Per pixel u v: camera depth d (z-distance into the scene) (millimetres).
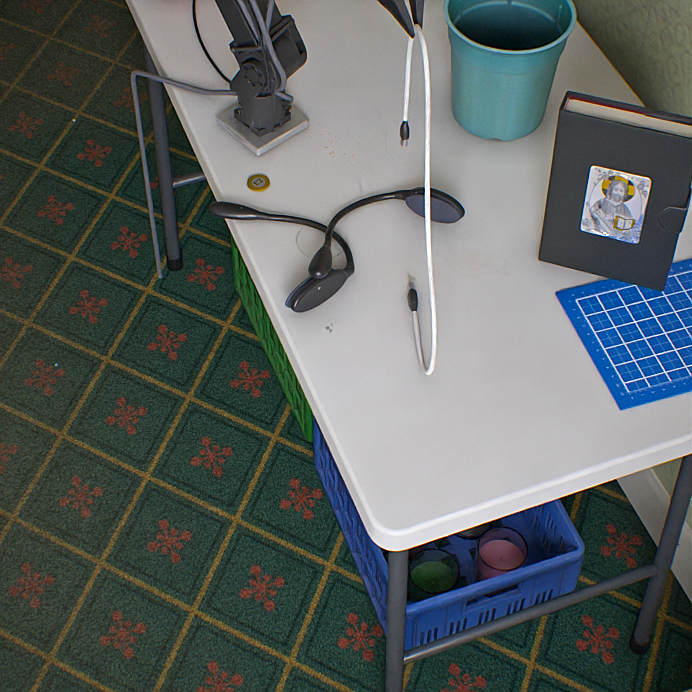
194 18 1904
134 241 2660
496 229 1650
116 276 2600
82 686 2060
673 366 1510
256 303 2449
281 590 2168
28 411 2392
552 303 1573
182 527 2242
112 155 2817
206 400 2410
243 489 2290
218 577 2182
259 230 1646
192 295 2570
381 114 1784
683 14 1728
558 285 1591
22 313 2538
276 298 1576
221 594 2162
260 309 2408
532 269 1607
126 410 2395
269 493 2285
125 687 2060
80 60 3015
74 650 2098
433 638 2102
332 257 1618
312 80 1827
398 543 1387
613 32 1913
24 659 2088
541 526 2162
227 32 1892
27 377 2441
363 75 1834
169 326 2520
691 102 1767
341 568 2194
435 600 1967
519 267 1609
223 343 2495
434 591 2094
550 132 1763
